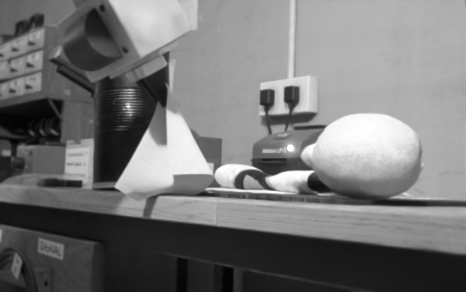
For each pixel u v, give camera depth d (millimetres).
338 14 1508
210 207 534
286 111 1563
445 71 1275
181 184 606
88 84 1290
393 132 495
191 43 1965
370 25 1431
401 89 1353
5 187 899
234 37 1804
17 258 763
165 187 595
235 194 602
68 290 774
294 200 536
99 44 540
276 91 1596
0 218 1020
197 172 591
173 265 1945
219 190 820
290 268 516
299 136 1114
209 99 1871
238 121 1761
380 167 491
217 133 1829
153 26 543
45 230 885
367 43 1433
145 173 581
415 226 380
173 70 2027
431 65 1301
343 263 474
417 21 1336
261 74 1703
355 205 492
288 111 1557
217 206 528
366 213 409
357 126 502
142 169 578
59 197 761
